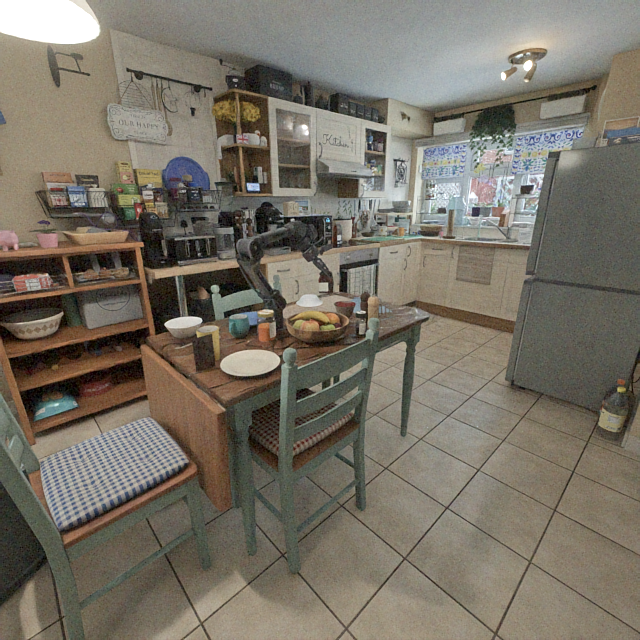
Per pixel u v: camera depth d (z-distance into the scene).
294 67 2.739
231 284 2.894
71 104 2.079
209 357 1.173
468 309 3.776
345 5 1.894
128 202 2.241
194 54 2.467
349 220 3.455
